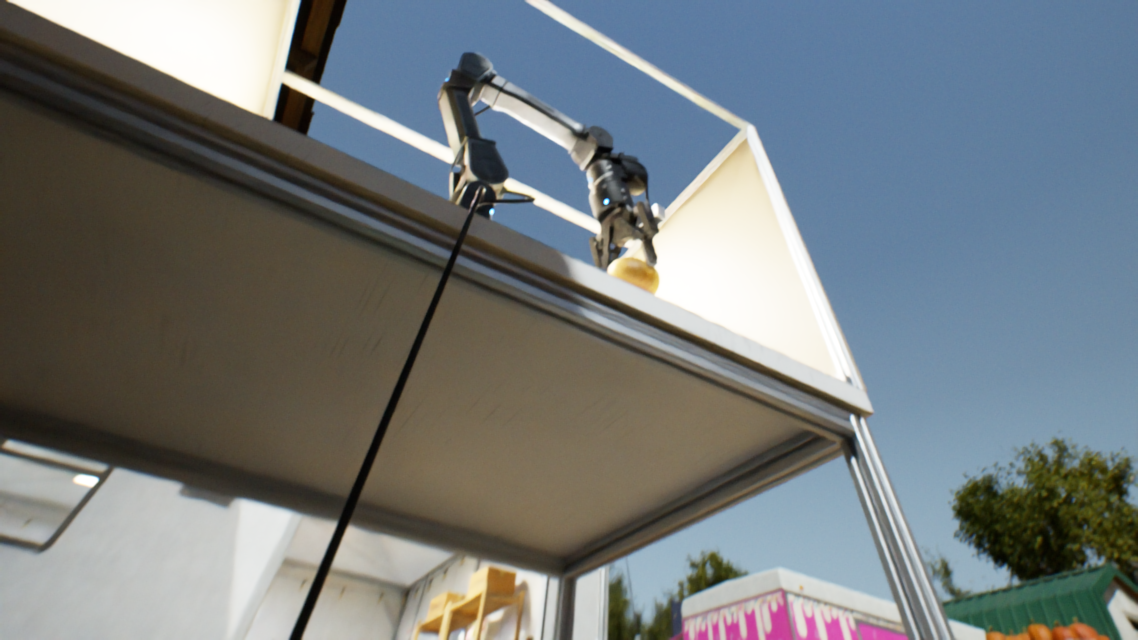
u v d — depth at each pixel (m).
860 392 0.706
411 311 0.607
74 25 0.674
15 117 0.465
